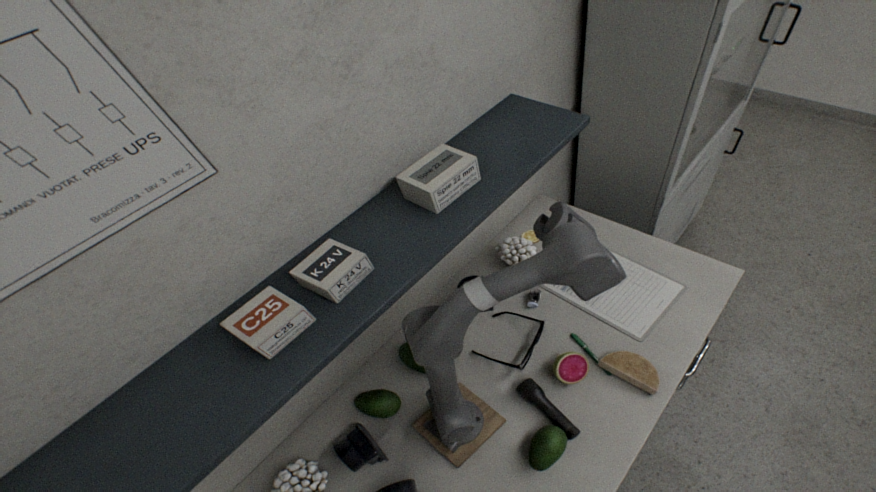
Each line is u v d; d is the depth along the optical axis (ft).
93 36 1.390
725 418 5.882
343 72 2.157
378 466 3.097
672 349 3.510
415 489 2.847
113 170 1.604
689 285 3.871
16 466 1.847
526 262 1.823
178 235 1.914
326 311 2.234
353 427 3.275
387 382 3.478
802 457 5.538
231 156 1.927
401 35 2.318
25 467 1.841
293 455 3.176
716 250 7.613
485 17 2.747
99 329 1.847
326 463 3.129
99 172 1.574
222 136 1.856
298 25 1.879
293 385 1.998
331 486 3.034
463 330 1.874
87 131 1.492
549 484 2.963
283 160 2.134
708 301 3.761
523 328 3.704
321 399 3.378
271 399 1.962
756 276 7.237
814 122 9.598
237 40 1.724
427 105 2.724
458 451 3.075
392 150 2.677
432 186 2.480
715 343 6.552
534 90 3.613
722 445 5.678
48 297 1.647
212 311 2.235
